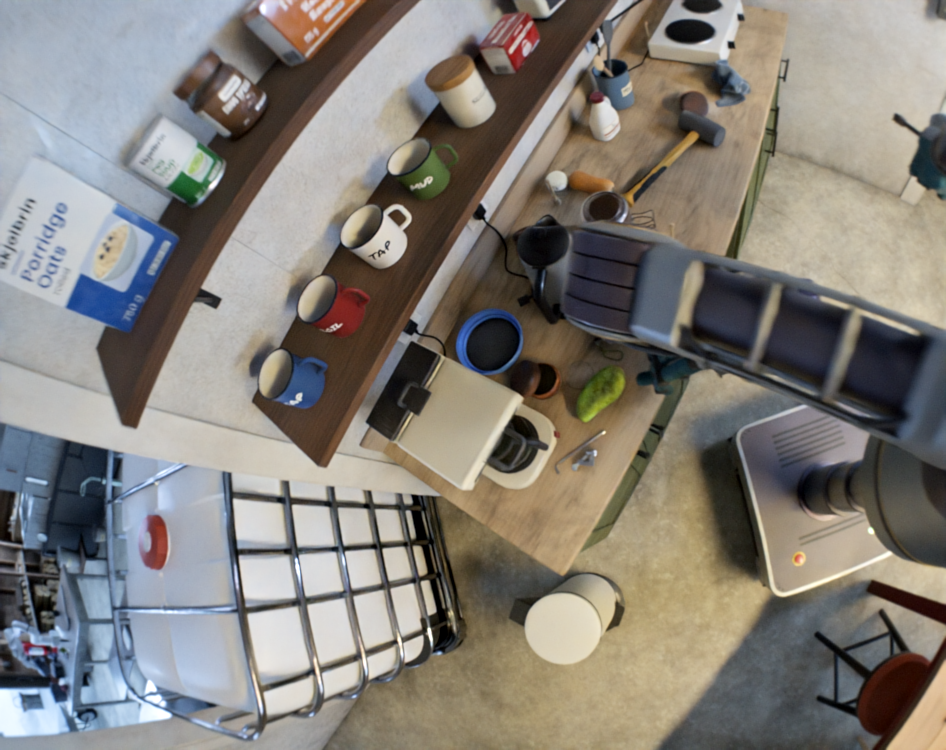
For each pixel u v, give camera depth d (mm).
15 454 2676
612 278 356
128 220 370
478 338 1137
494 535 1868
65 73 301
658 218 1011
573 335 1027
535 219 1176
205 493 1103
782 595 1068
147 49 373
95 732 712
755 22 1025
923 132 378
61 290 337
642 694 1365
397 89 730
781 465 1202
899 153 1164
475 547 1888
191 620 1000
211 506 1097
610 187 1059
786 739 1009
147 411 603
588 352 998
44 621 3241
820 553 1049
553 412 994
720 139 960
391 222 673
